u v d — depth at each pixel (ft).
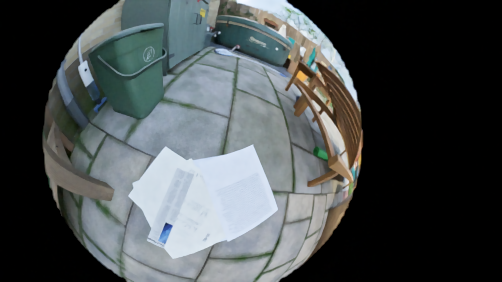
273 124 1.751
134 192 0.950
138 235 0.683
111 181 0.944
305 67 1.633
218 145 1.389
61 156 0.249
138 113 1.358
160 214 0.882
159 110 1.593
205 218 0.921
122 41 0.459
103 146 1.150
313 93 1.361
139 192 0.965
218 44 5.337
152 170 1.122
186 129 1.461
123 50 0.549
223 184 1.135
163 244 0.688
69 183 0.246
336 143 2.204
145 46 0.756
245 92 2.153
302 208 0.939
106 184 0.843
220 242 0.772
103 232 0.508
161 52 1.090
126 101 1.159
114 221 0.685
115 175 0.997
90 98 1.342
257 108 1.912
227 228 0.867
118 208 0.796
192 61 2.822
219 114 1.689
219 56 3.501
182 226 0.846
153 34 0.714
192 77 2.214
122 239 0.579
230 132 1.522
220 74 2.468
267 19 3.949
